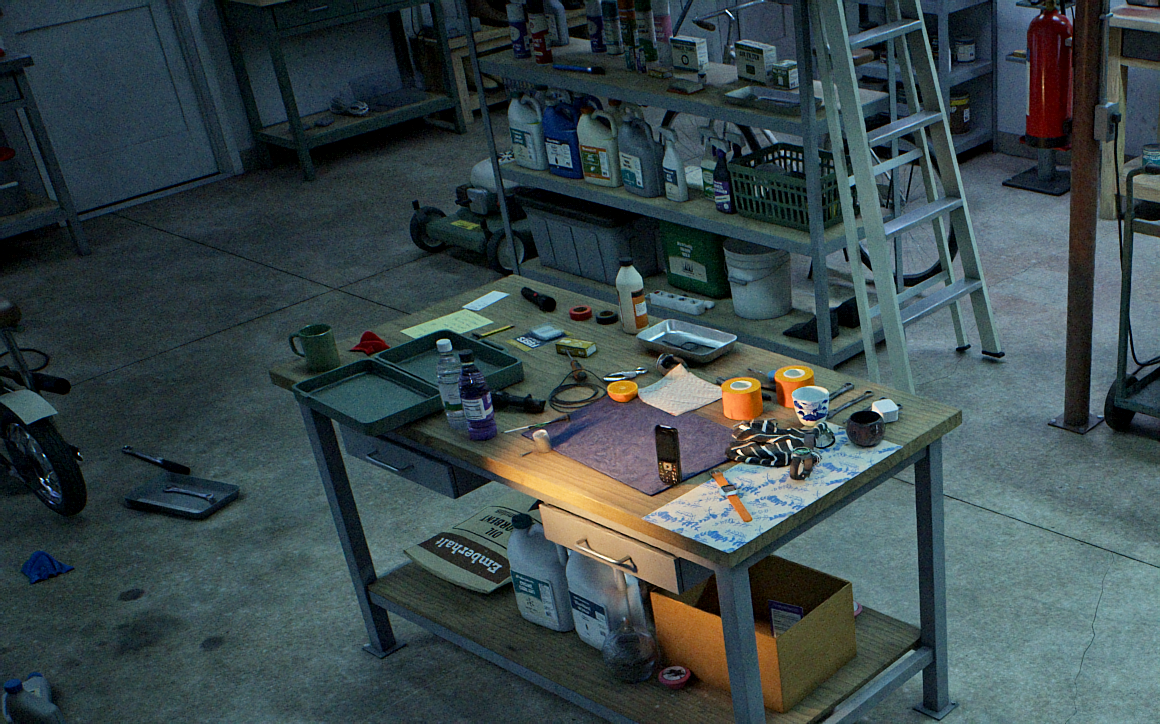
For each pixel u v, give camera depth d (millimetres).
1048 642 4271
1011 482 5041
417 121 8709
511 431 3499
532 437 3461
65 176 7463
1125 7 6661
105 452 5402
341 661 4288
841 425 3478
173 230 7333
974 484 5036
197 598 4583
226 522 4962
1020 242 6886
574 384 3696
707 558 3078
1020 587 4510
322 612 4501
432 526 4904
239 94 7901
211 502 5026
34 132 6742
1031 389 5621
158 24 7565
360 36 8323
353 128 7997
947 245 5684
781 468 3313
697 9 8776
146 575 4701
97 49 7393
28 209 6951
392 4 7932
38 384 4873
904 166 7843
